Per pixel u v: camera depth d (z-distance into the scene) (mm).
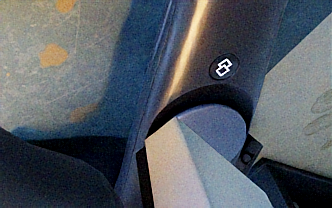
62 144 249
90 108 237
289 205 291
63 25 201
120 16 206
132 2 203
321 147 321
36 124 235
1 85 213
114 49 217
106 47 215
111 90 233
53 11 195
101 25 206
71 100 230
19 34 198
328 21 244
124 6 203
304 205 357
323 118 299
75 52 212
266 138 297
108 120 246
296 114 289
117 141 259
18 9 191
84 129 246
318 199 356
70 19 200
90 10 200
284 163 322
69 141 249
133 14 207
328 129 309
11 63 207
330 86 280
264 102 273
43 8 193
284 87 269
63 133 244
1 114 225
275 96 272
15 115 227
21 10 191
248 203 59
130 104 243
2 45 200
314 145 317
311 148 318
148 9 207
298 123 296
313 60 261
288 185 331
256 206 61
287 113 286
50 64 213
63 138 246
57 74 218
